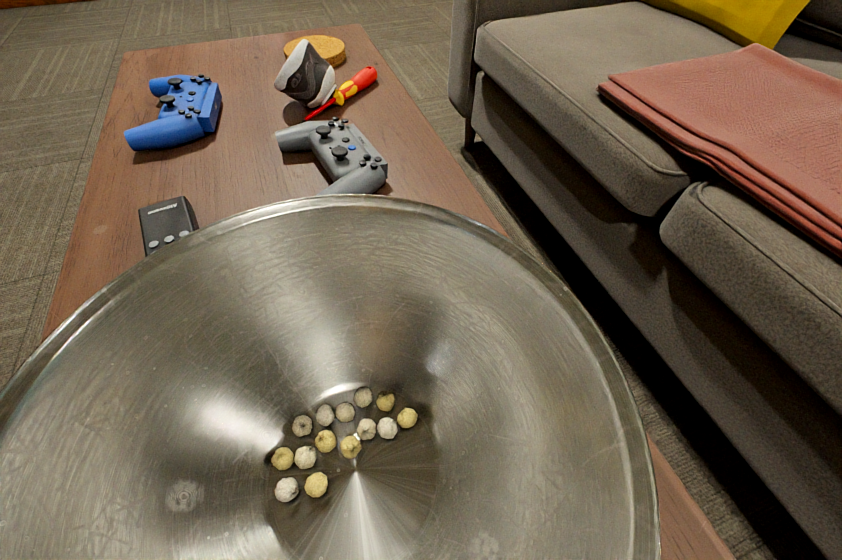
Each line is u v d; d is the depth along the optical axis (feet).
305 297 0.873
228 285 0.770
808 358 1.312
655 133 1.773
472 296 0.796
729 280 1.502
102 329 0.608
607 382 0.534
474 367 0.828
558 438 0.635
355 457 0.828
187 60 2.073
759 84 1.956
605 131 1.928
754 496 2.083
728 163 1.507
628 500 0.452
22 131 4.262
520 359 0.737
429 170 1.480
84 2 6.908
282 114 1.730
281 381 0.871
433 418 0.869
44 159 3.940
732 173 1.495
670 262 1.879
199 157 1.519
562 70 2.243
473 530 0.687
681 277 1.832
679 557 0.729
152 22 6.331
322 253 0.828
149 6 6.807
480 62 2.868
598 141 1.959
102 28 6.151
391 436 0.831
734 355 1.670
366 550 0.726
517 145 2.869
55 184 3.690
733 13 2.361
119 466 0.625
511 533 0.637
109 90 4.868
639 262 2.042
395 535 0.741
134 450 0.653
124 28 6.159
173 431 0.715
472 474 0.759
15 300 2.844
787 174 1.435
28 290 2.902
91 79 5.051
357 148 1.397
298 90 1.632
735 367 1.681
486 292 0.764
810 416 1.447
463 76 3.291
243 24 6.311
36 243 3.205
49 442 0.537
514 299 0.712
